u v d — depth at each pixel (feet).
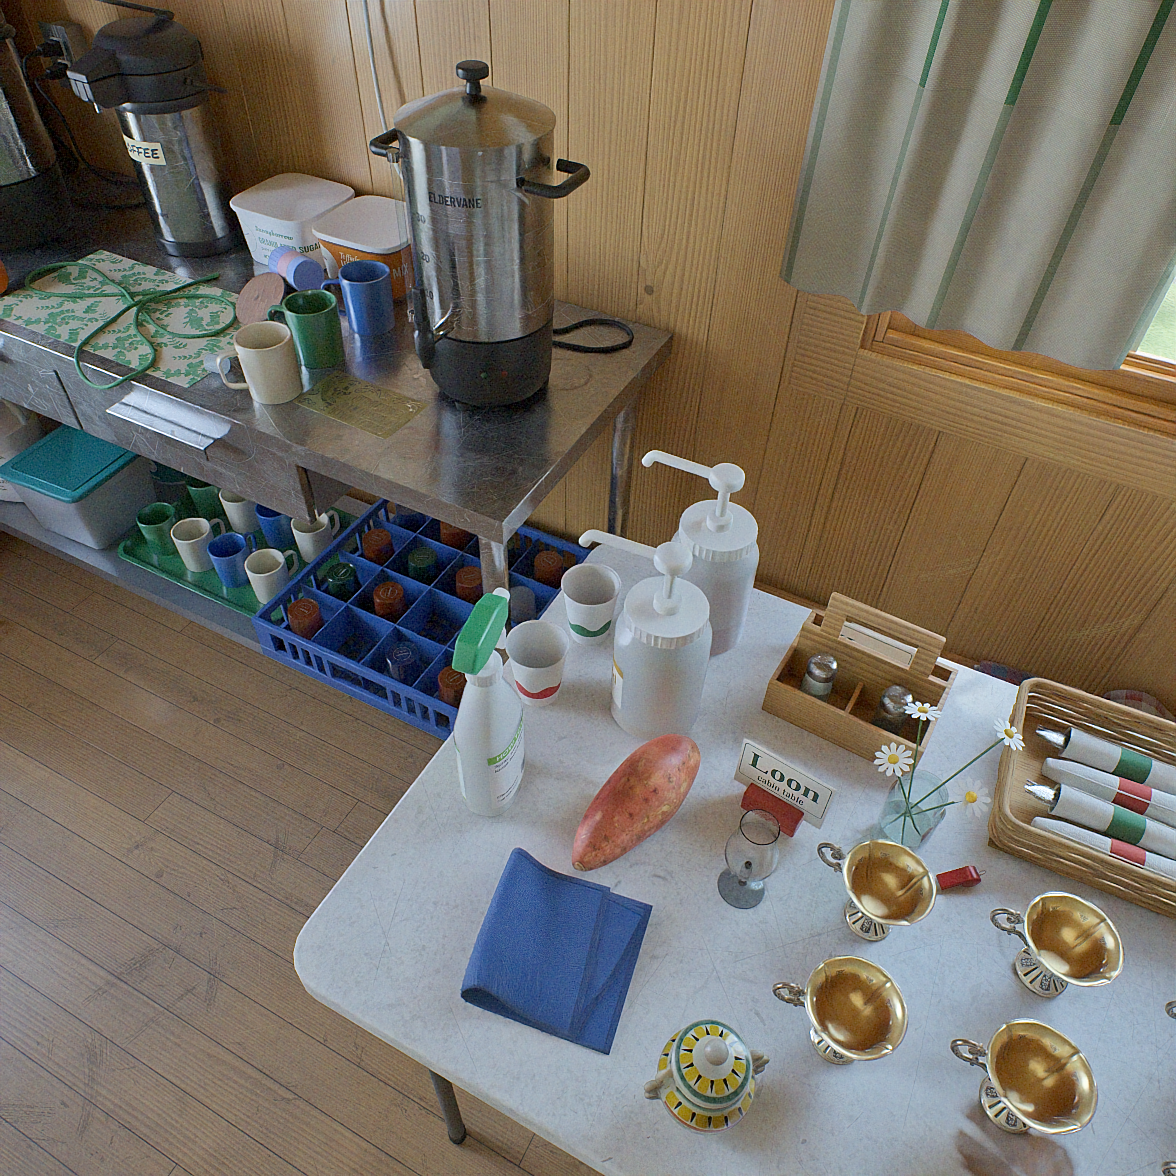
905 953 3.163
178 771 6.362
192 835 6.026
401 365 4.701
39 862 5.860
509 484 4.057
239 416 4.348
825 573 5.695
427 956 3.103
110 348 4.720
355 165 5.373
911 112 3.561
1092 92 3.255
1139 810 3.508
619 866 3.356
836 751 3.742
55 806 6.143
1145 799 3.490
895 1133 2.773
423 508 4.071
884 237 3.880
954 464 4.798
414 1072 5.066
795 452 5.219
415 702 5.499
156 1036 5.155
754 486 5.516
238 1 5.030
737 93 4.119
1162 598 4.734
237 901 5.720
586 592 4.122
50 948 5.480
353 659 6.062
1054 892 3.035
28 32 5.915
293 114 5.346
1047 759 3.639
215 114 5.622
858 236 4.039
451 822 3.460
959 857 3.425
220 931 5.584
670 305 4.984
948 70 3.412
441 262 3.857
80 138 6.326
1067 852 3.267
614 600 3.920
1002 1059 2.781
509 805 3.476
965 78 3.458
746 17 3.905
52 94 6.177
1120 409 4.223
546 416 4.427
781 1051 2.927
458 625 6.241
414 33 4.664
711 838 3.448
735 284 4.724
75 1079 4.989
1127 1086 2.886
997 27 3.315
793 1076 2.876
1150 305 3.697
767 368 4.954
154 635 7.220
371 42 4.727
